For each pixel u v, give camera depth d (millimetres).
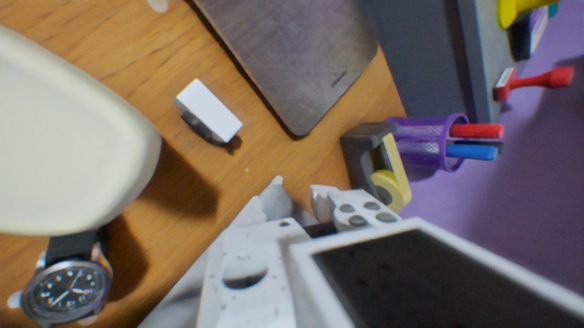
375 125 284
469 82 318
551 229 226
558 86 276
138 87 168
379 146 301
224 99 205
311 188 144
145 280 190
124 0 157
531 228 236
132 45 163
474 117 352
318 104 244
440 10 278
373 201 80
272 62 206
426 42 316
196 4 168
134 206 178
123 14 157
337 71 252
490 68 302
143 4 163
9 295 146
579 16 405
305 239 66
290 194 264
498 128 241
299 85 226
